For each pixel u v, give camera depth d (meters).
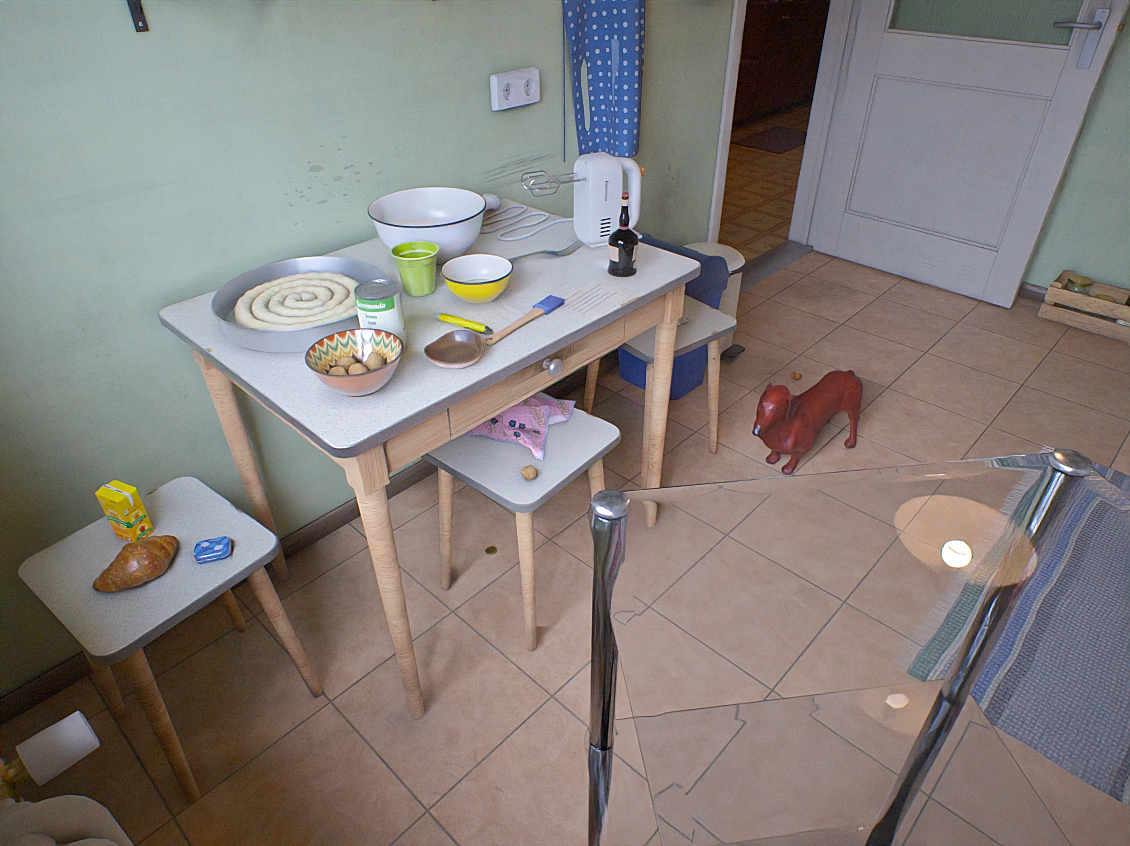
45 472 1.389
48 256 1.253
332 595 1.788
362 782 1.405
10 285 1.230
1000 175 2.827
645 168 2.348
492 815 1.352
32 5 1.109
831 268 3.354
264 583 1.344
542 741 1.470
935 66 2.822
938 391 2.504
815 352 2.730
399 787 1.397
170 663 1.632
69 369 1.348
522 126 1.905
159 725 1.259
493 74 1.772
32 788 1.402
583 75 1.990
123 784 1.407
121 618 1.169
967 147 2.869
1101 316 2.915
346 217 1.638
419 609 1.750
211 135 1.365
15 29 1.106
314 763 1.437
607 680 0.637
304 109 1.473
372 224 1.694
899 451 2.234
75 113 1.201
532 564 1.519
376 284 1.225
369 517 1.171
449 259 1.550
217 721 1.514
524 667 1.614
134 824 1.345
